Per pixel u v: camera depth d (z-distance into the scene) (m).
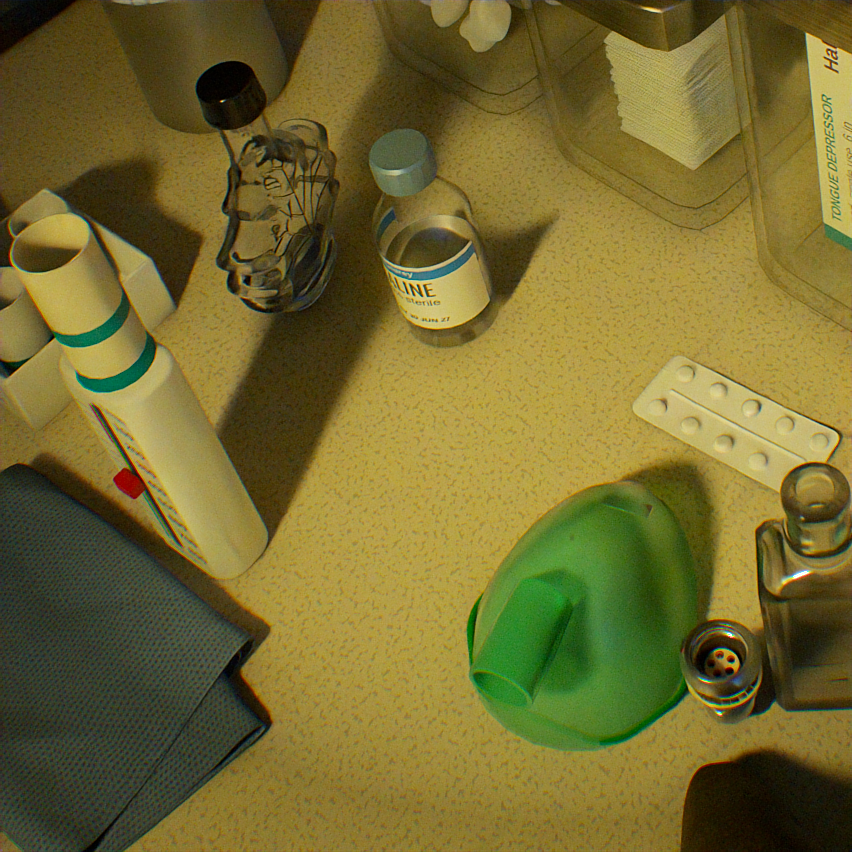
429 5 0.968
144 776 0.691
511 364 0.816
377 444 0.795
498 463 0.777
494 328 0.833
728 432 0.768
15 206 0.951
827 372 0.782
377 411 0.809
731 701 0.641
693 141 0.860
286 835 0.669
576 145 0.913
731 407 0.777
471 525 0.756
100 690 0.707
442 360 0.824
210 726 0.698
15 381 0.810
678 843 0.642
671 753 0.667
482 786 0.670
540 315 0.834
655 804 0.654
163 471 0.695
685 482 0.753
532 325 0.830
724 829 0.588
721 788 0.618
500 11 0.919
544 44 0.975
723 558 0.724
